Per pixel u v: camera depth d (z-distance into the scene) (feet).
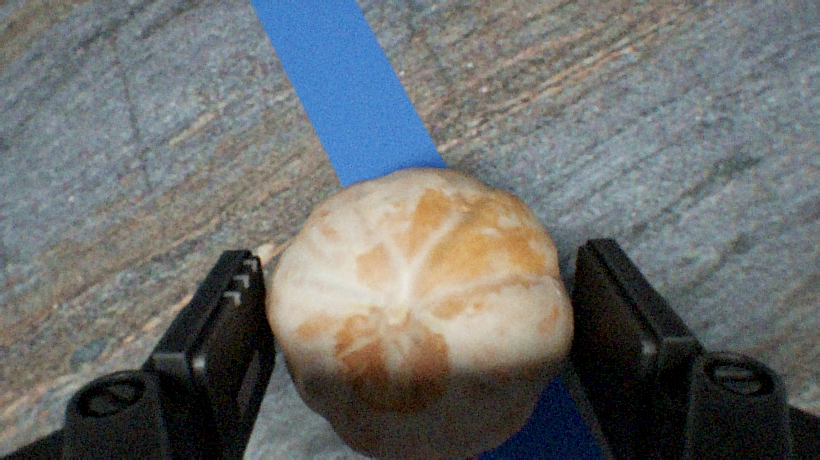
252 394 0.367
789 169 0.496
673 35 0.527
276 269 0.386
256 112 0.567
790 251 0.486
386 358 0.334
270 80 0.570
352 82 0.558
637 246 0.502
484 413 0.337
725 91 0.513
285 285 0.358
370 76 0.556
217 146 0.566
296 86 0.564
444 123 0.541
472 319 0.324
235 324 0.338
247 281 0.358
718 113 0.511
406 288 0.340
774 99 0.507
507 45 0.545
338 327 0.337
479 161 0.531
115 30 0.601
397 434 0.340
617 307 0.324
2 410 0.552
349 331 0.337
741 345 0.480
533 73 0.538
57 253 0.570
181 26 0.592
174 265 0.553
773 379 0.261
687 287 0.492
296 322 0.346
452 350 0.325
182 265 0.552
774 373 0.265
